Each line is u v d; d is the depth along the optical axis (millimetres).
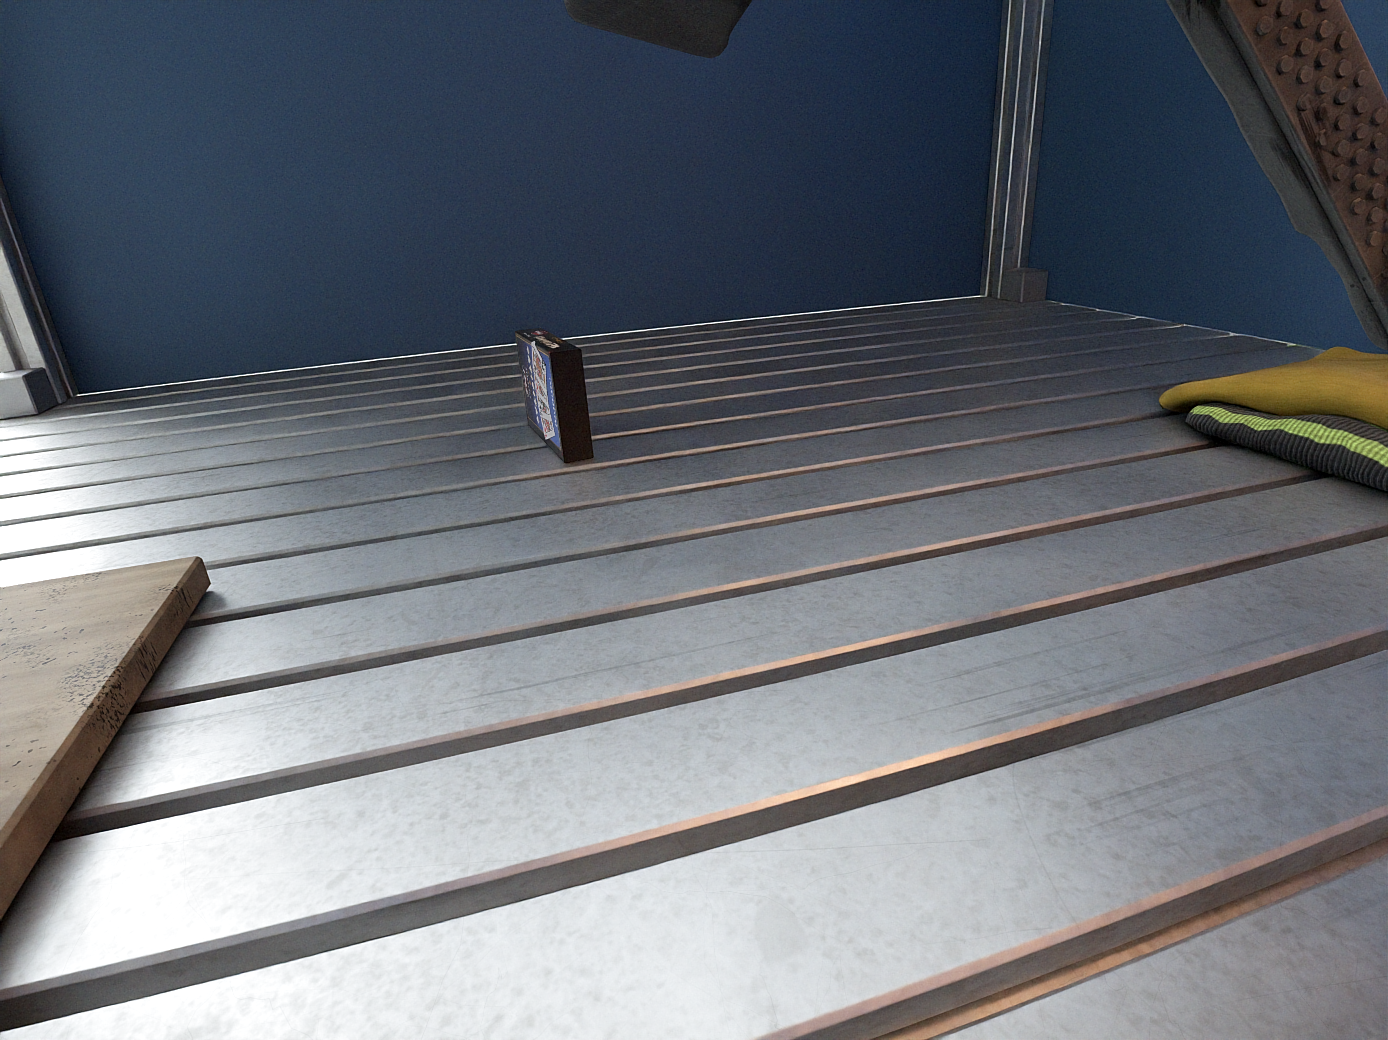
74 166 652
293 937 164
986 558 302
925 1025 147
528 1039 138
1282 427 377
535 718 227
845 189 860
